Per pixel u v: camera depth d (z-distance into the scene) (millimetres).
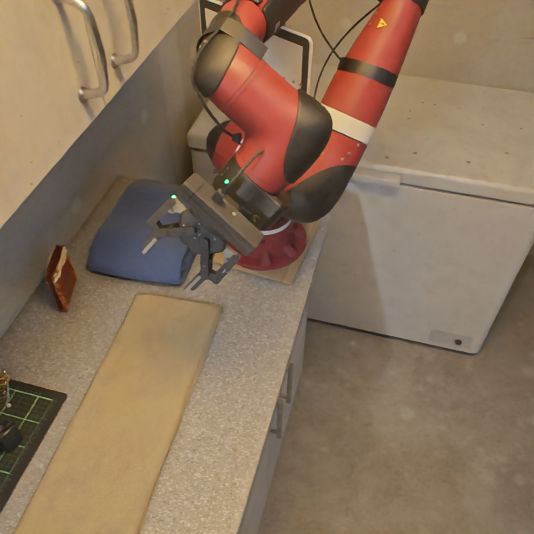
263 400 1101
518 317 2375
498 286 1908
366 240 1916
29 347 1183
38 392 1108
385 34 902
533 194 1610
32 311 1246
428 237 1834
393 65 924
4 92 593
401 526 1810
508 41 1962
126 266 1282
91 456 1015
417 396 2124
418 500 1866
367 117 944
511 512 1840
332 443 1998
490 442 2002
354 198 1798
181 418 1075
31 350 1178
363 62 917
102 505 957
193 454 1027
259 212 785
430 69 2106
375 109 945
